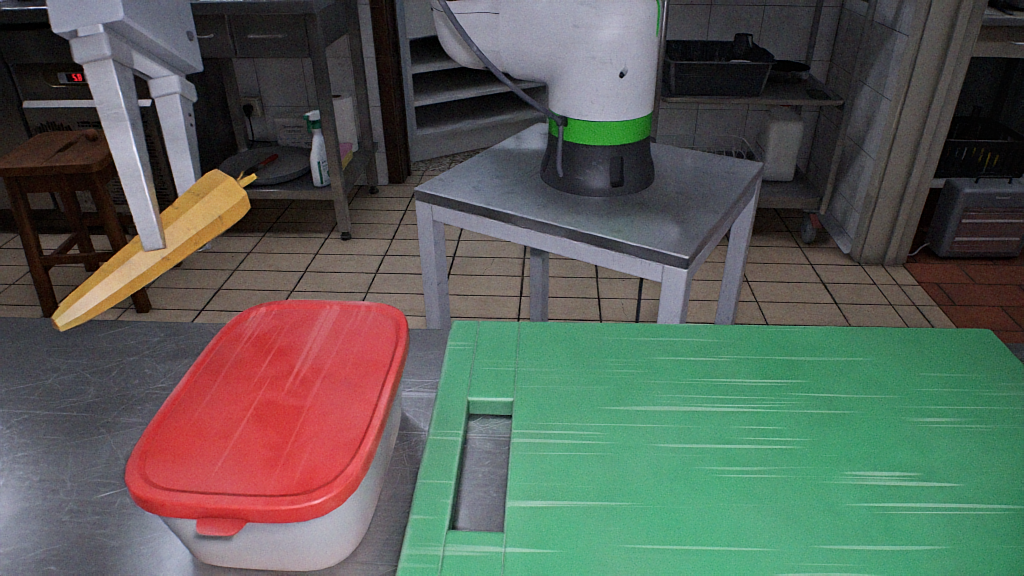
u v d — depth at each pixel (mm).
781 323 2021
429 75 3478
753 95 2273
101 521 359
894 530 332
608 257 771
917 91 2015
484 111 3453
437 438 392
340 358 379
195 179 394
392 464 395
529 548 327
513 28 808
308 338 396
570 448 385
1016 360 450
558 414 409
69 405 441
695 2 2534
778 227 2582
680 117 2769
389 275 2287
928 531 331
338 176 2378
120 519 360
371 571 333
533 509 347
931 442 385
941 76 1977
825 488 357
